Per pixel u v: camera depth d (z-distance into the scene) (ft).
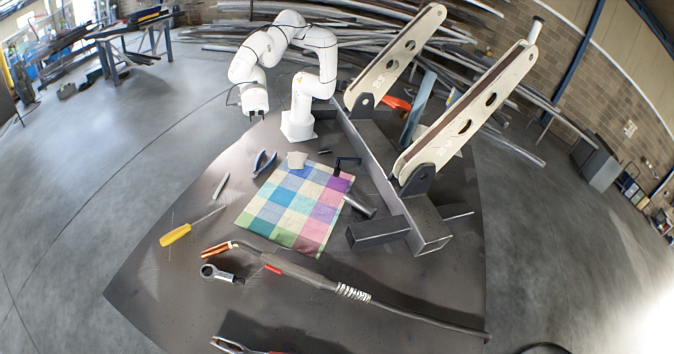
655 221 11.883
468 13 11.646
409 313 1.910
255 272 2.030
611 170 9.052
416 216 2.395
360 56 13.546
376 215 2.669
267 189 2.658
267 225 2.362
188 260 1.966
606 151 9.021
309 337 1.744
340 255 2.281
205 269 1.950
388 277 2.198
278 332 1.729
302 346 1.687
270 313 1.820
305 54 12.983
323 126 3.663
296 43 2.266
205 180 2.609
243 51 1.827
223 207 2.397
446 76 2.479
